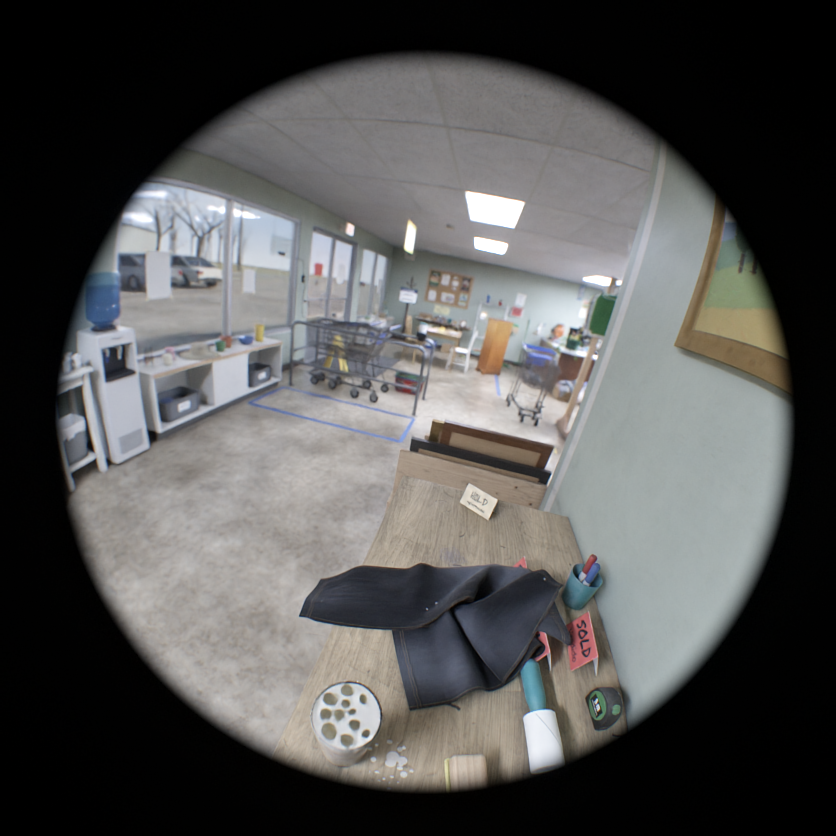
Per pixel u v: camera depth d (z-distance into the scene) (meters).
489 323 6.948
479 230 4.371
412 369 6.342
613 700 0.470
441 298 8.716
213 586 1.494
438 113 1.490
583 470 1.066
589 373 6.489
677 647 0.454
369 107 1.515
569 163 1.741
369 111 1.563
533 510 1.093
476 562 0.829
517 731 0.469
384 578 0.727
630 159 1.453
